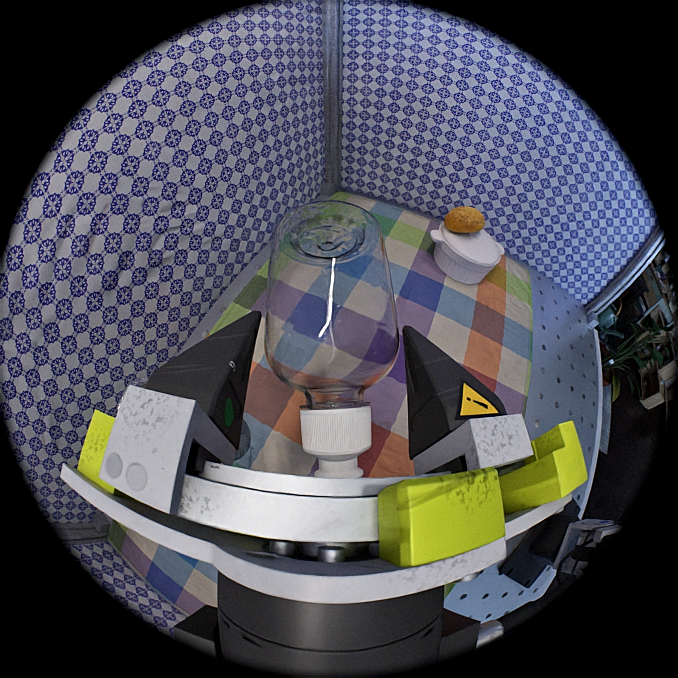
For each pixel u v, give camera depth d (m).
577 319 0.364
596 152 0.115
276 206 0.399
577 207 0.238
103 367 0.194
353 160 0.450
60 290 0.111
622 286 0.238
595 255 0.273
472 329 0.347
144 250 0.203
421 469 0.073
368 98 0.296
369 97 0.294
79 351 0.153
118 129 0.084
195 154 0.193
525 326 0.351
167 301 0.272
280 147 0.313
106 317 0.183
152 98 0.089
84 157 0.070
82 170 0.077
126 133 0.096
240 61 0.128
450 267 0.378
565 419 0.267
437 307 0.365
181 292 0.291
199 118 0.160
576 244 0.298
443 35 0.104
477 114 0.230
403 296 0.374
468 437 0.052
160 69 0.063
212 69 0.113
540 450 0.052
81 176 0.080
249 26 0.077
